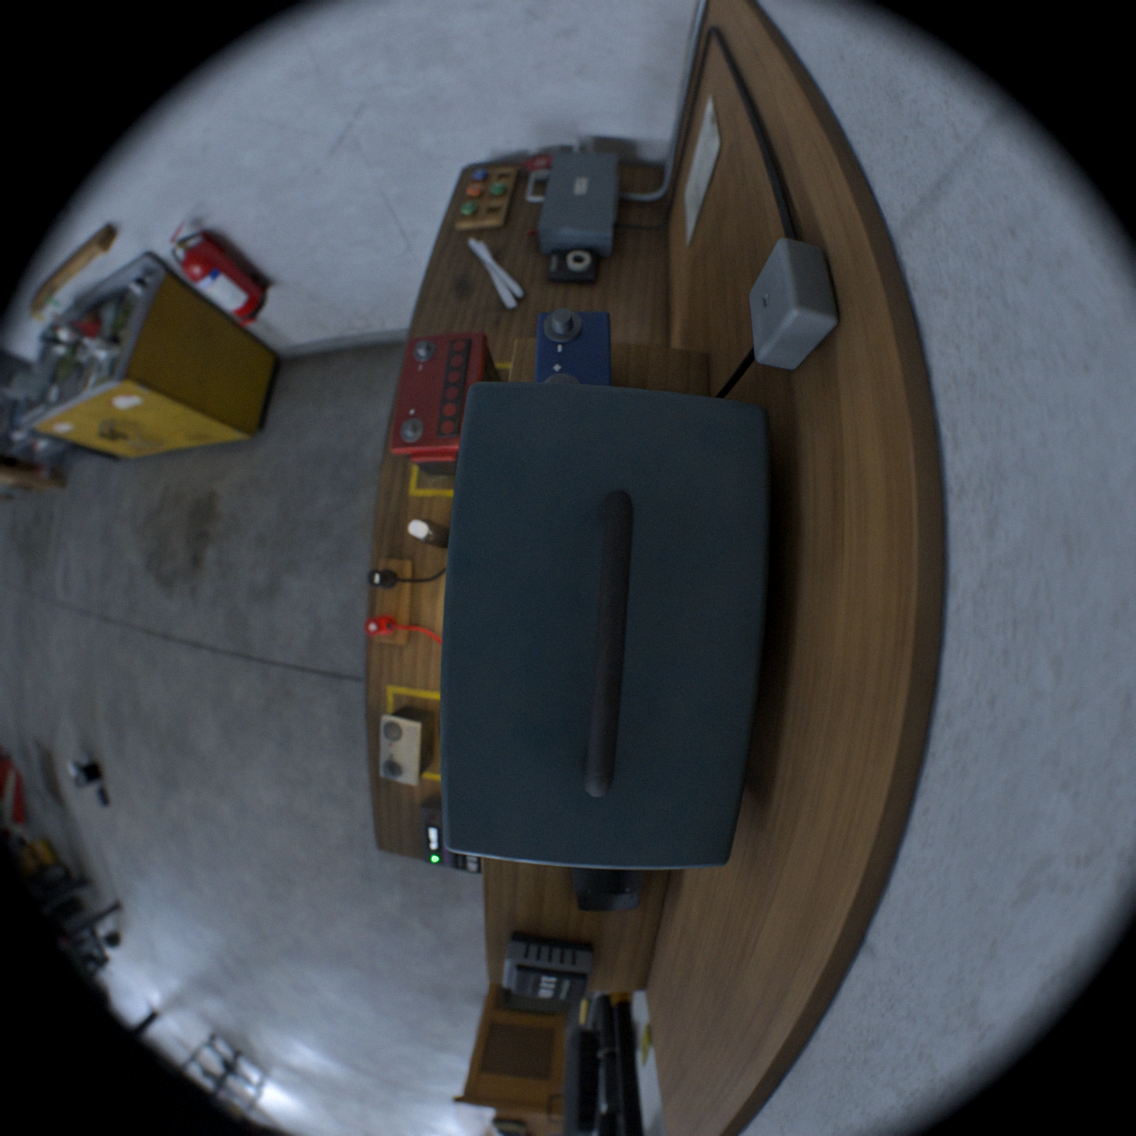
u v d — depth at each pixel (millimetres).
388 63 380
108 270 613
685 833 217
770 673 251
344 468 1607
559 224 628
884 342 134
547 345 338
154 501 1607
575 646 220
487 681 220
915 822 121
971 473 112
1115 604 53
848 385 167
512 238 712
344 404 1613
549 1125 655
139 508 1606
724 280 357
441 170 735
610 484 222
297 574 1597
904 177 105
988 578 105
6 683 1573
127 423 1082
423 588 696
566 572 221
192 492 1607
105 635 1589
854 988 114
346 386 1615
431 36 336
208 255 723
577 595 221
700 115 369
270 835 1567
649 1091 315
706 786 218
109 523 1605
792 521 235
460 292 708
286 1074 1495
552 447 222
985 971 58
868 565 157
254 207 686
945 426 124
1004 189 58
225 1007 1516
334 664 1589
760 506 222
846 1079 82
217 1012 1511
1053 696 72
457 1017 1541
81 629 1589
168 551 1600
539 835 218
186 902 1547
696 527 221
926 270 115
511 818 218
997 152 51
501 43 380
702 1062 190
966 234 85
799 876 168
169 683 1584
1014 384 85
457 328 706
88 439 1121
